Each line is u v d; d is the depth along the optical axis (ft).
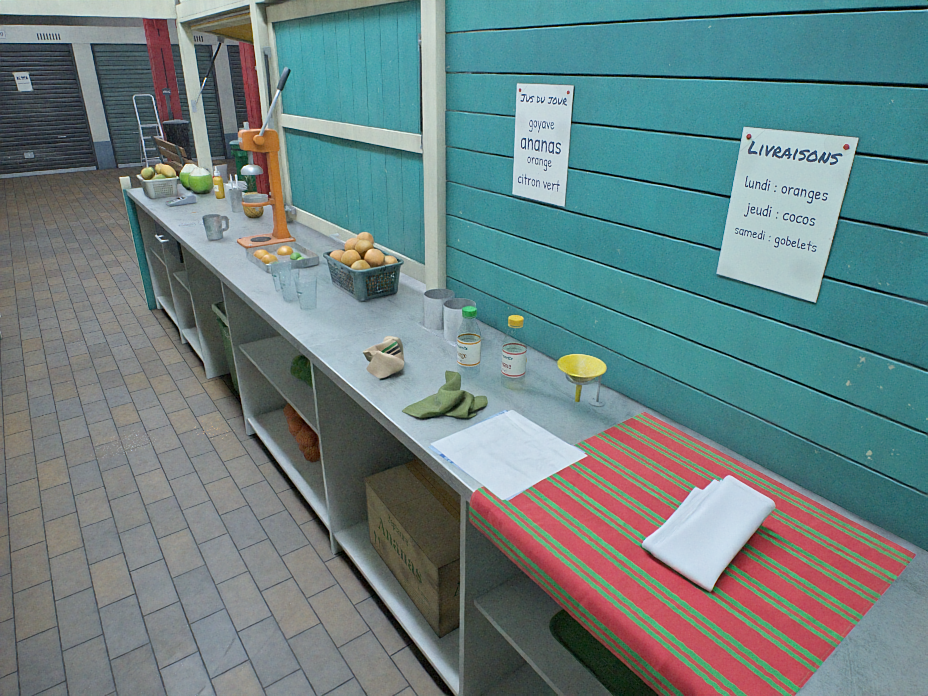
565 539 3.568
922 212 3.073
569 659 4.363
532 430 4.642
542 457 4.315
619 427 4.698
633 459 4.309
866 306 3.411
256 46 9.646
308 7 8.199
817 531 3.633
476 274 6.452
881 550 3.482
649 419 4.810
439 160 6.362
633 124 4.395
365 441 7.179
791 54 3.399
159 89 31.013
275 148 9.080
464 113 5.943
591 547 3.509
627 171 4.536
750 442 4.250
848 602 3.134
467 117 5.920
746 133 3.721
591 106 4.665
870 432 3.559
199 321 11.229
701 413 4.534
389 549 6.651
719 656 2.844
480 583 4.843
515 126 5.391
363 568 6.874
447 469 4.197
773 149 3.611
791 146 3.522
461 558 4.649
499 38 5.288
